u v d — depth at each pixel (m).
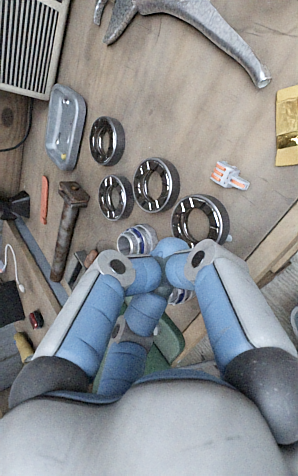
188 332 0.327
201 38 0.252
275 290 1.115
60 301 0.591
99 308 0.093
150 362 0.327
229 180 0.240
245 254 0.255
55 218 0.552
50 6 0.371
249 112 0.231
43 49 0.403
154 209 0.310
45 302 0.595
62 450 0.055
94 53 0.371
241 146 0.241
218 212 0.249
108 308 0.096
